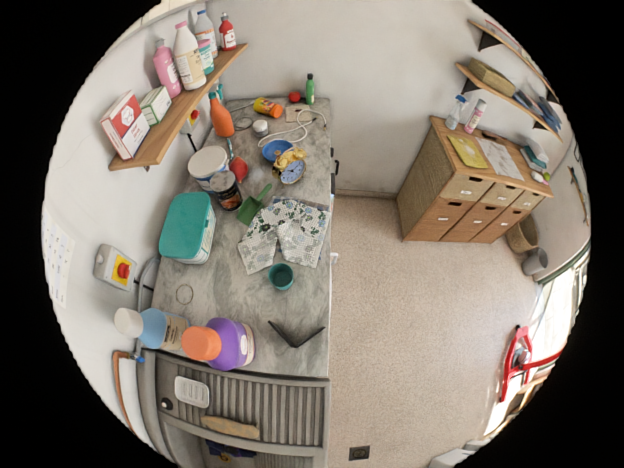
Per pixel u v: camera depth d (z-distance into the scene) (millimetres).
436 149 1146
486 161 966
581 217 796
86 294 314
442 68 835
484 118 1043
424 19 607
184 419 439
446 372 1221
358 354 1316
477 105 913
